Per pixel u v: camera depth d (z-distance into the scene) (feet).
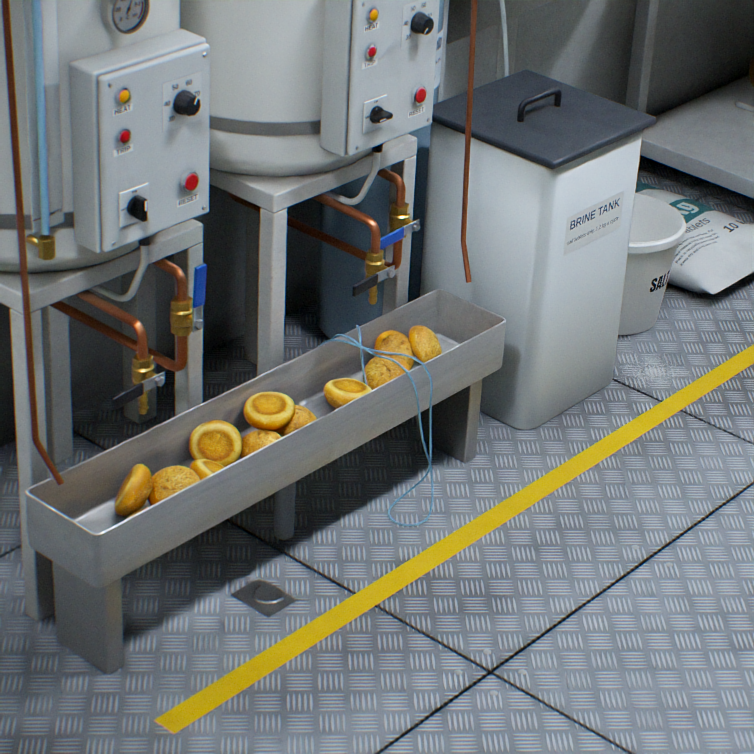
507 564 9.980
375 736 8.763
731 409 11.505
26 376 8.619
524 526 10.286
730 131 14.397
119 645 8.958
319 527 10.128
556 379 11.110
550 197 10.403
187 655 9.146
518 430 11.110
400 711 8.924
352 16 9.080
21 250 8.030
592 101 10.996
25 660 9.021
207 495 8.959
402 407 9.953
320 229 11.543
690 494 10.681
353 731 8.780
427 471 10.295
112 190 8.217
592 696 9.127
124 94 8.040
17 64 8.028
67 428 10.394
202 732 8.693
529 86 11.114
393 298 10.618
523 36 12.972
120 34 8.184
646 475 10.810
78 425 10.783
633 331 12.181
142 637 9.234
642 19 13.784
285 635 9.334
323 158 9.600
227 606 9.492
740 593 9.926
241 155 9.502
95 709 8.767
